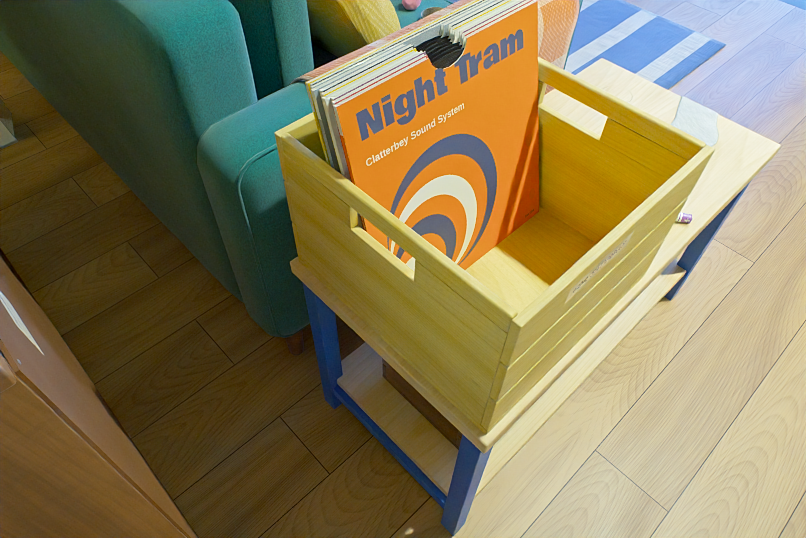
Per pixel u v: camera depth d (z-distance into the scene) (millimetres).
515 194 832
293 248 928
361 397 1074
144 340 1269
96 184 1574
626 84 1135
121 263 1403
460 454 774
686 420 1174
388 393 1080
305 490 1073
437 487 991
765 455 1131
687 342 1291
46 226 1474
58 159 1635
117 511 561
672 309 1347
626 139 721
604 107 720
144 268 1395
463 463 784
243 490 1071
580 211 846
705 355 1270
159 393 1190
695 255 1239
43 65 1304
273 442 1129
